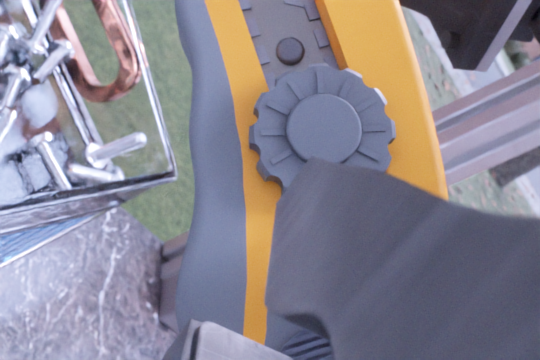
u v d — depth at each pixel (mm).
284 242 83
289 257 78
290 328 143
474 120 529
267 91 151
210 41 153
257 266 145
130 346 551
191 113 151
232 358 102
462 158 548
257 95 151
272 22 163
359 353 51
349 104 144
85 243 557
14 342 456
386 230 58
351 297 58
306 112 143
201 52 152
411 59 154
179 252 637
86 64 349
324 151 142
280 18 163
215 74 152
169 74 2731
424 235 52
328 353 141
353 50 154
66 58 341
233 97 151
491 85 540
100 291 548
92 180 321
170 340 597
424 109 152
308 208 81
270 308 75
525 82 525
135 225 625
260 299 143
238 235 146
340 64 159
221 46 153
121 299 566
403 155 150
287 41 161
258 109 145
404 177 149
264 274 144
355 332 54
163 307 599
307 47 162
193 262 144
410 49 155
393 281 52
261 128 144
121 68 337
